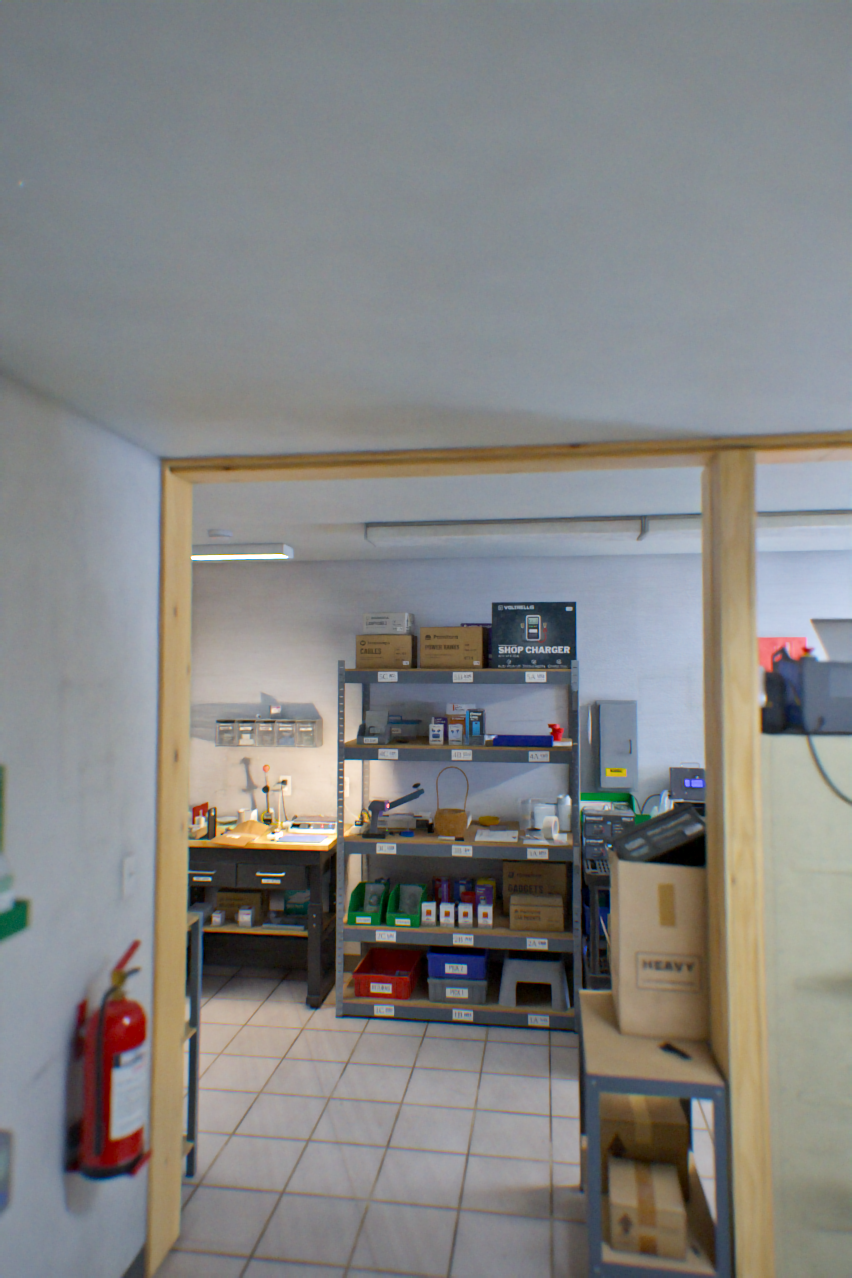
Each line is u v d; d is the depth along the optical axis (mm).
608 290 1405
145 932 2434
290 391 1913
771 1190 2206
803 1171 2261
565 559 4722
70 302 1459
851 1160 2245
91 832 2147
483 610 4780
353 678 4256
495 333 1582
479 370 1777
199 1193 2825
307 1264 2499
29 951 1897
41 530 1942
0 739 1795
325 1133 3171
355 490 2975
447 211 1164
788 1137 2269
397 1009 4158
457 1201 2777
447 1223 2672
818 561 4523
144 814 2426
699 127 990
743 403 2005
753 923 2235
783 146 1028
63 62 891
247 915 4480
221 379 1837
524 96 935
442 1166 2966
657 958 2520
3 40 863
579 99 941
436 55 874
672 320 1527
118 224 1204
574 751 4078
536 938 4071
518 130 993
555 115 967
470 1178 2899
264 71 899
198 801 4989
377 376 1814
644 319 1522
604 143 1018
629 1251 2307
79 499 2099
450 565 4818
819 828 2286
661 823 2732
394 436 2281
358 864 4831
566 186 1106
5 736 1812
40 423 1943
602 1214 2461
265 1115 3298
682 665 4605
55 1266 2013
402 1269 2475
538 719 4710
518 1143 3107
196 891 4870
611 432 2244
